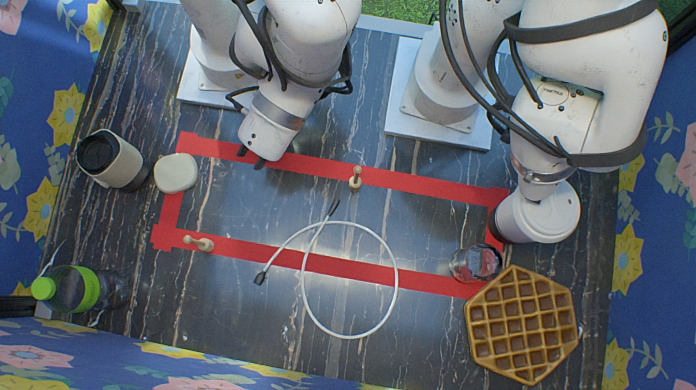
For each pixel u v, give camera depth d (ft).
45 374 1.399
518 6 1.693
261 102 2.015
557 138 1.403
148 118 2.609
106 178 2.207
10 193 2.140
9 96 2.018
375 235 2.477
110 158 2.131
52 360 1.584
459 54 1.955
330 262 2.464
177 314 2.411
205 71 2.462
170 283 2.440
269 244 2.481
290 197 2.528
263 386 1.903
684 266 1.879
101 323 2.398
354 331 2.400
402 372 2.363
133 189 2.487
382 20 2.737
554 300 2.371
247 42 1.655
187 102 2.613
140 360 1.914
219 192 2.531
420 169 2.559
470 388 2.348
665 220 2.070
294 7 1.236
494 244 2.484
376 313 2.417
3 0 1.846
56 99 2.375
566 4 1.124
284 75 1.654
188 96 2.584
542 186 1.695
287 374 2.247
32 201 2.320
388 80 2.655
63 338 1.986
